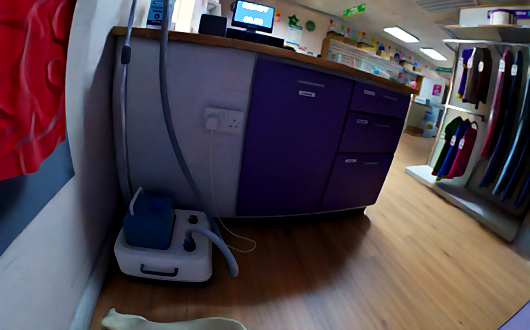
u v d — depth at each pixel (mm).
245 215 897
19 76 136
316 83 816
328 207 1038
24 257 139
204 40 629
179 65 648
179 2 1755
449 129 1550
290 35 5437
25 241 157
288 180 907
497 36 1254
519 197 745
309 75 798
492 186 1315
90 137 482
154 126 675
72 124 383
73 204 365
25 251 147
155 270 474
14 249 120
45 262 195
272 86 768
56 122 241
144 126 663
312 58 756
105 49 509
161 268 479
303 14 5366
